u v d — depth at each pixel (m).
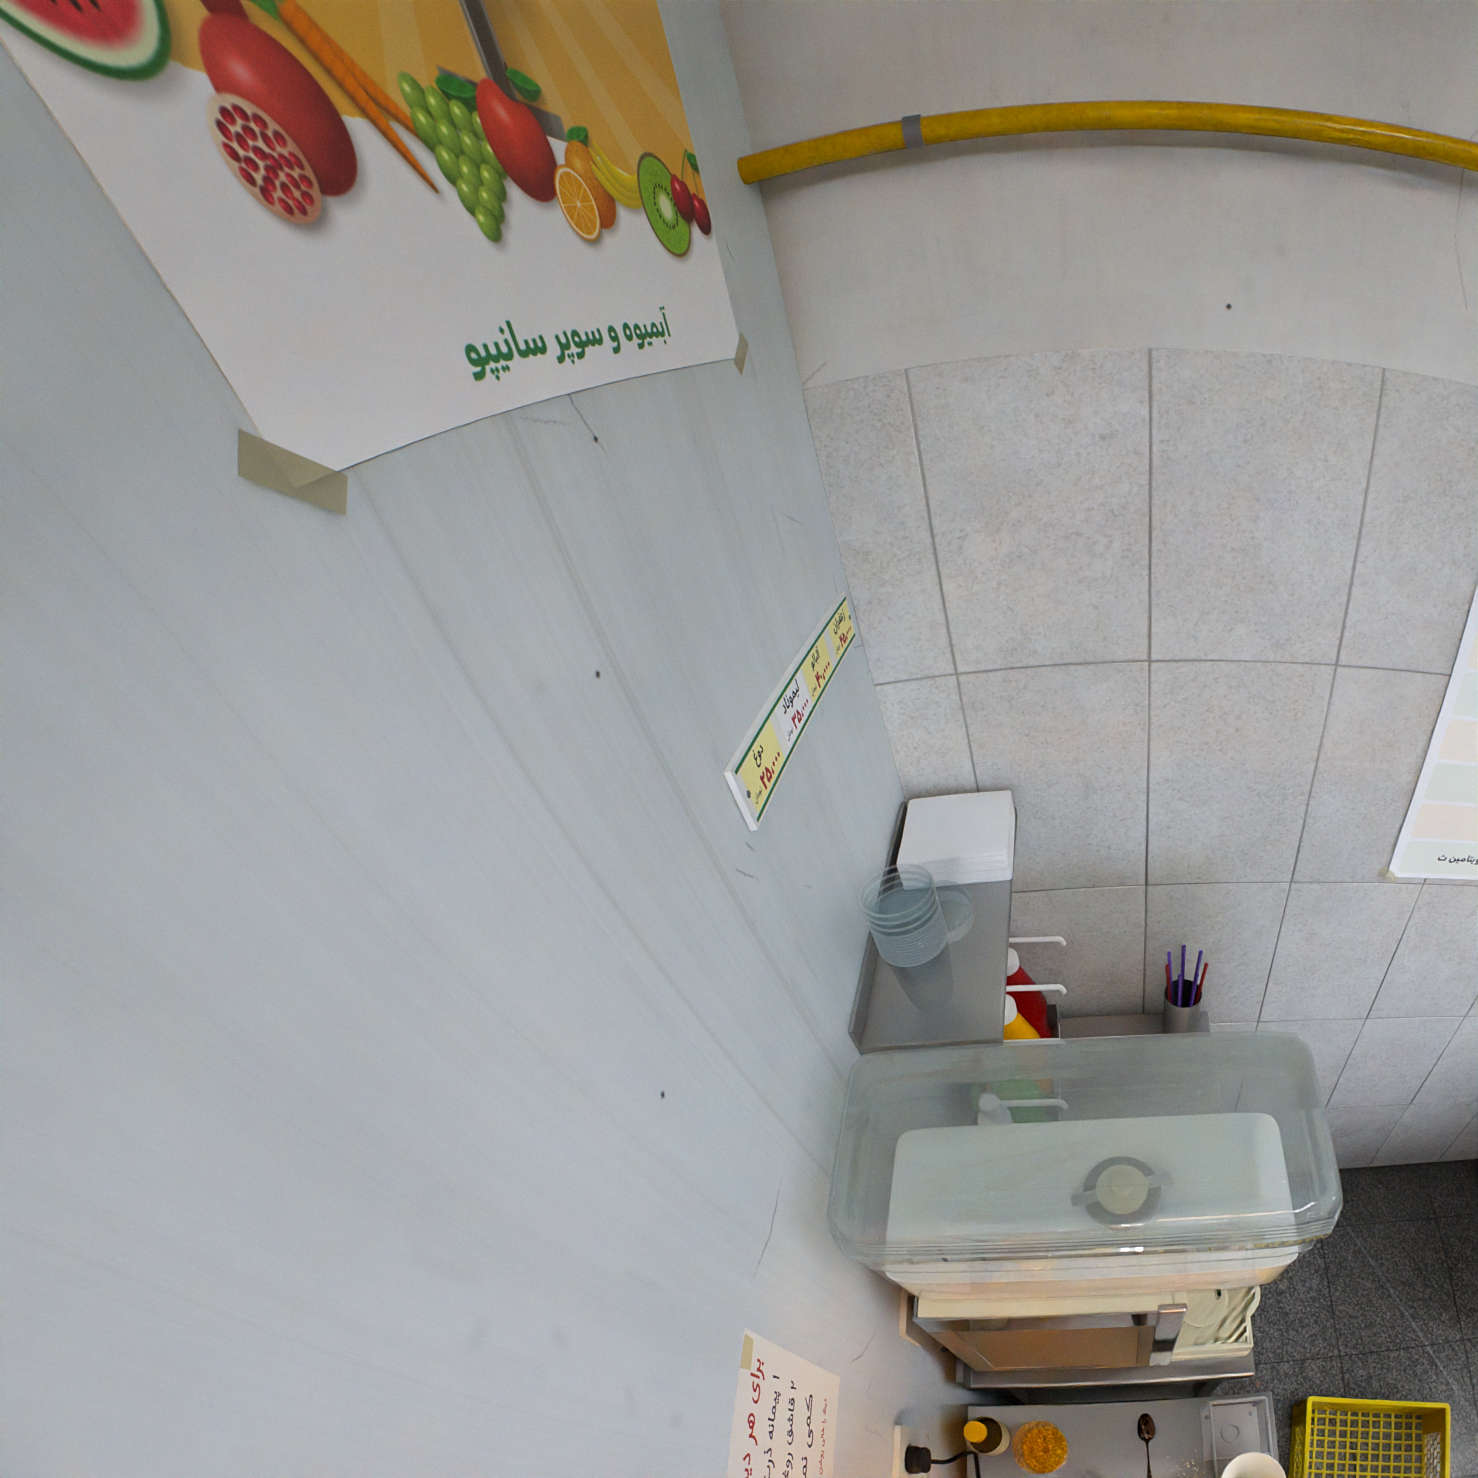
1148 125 0.256
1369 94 0.229
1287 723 0.882
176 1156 0.104
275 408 0.081
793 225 0.320
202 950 0.111
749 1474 0.449
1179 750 0.923
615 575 0.296
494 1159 0.253
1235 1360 1.072
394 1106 0.197
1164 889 1.159
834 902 0.704
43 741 0.055
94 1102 0.079
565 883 0.301
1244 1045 1.572
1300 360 0.469
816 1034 0.655
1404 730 0.881
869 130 0.242
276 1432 0.124
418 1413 0.189
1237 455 0.569
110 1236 0.081
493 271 0.129
